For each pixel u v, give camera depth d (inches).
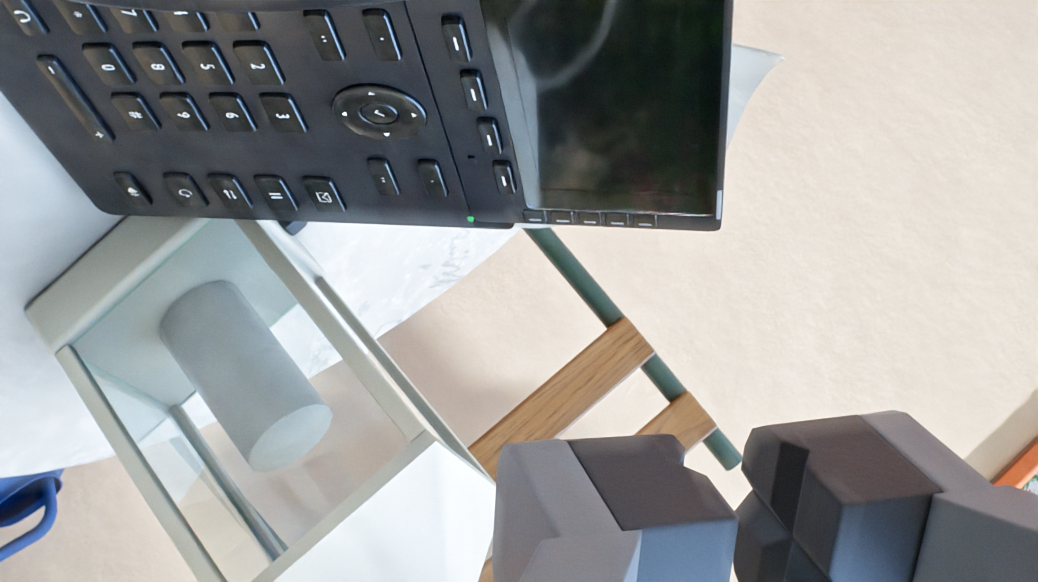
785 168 71.44
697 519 3.42
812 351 66.10
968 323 65.54
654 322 68.15
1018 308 65.50
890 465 3.77
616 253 70.40
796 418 64.53
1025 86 71.82
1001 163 69.68
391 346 69.66
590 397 44.00
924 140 71.05
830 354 65.88
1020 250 67.04
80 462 24.26
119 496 67.69
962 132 70.96
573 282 44.43
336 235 24.60
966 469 3.75
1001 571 3.46
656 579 3.45
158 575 65.27
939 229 68.32
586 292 44.40
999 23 74.15
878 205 69.53
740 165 71.93
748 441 4.17
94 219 19.47
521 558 3.69
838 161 71.18
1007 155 69.86
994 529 3.45
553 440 3.86
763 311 67.55
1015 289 66.03
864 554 3.63
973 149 70.34
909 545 3.66
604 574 3.09
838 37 75.17
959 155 70.29
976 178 69.46
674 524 3.39
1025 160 69.55
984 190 69.04
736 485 63.35
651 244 70.36
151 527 66.60
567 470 3.65
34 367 21.11
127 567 65.71
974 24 74.34
